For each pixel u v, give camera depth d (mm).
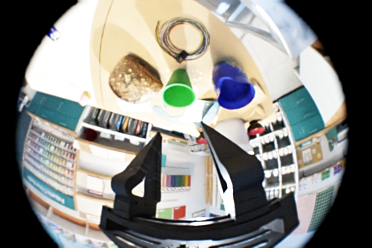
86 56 128
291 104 785
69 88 205
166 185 1727
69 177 750
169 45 169
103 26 71
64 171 693
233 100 227
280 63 520
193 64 222
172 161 2101
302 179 535
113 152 1189
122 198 51
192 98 229
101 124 1449
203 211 2054
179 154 2266
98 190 1012
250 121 477
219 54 182
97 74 208
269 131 1494
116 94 220
